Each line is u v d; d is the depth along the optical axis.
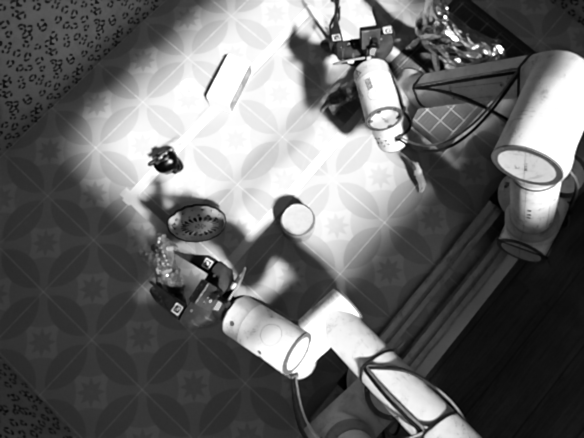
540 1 1.534
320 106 1.454
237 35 1.500
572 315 2.111
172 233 1.311
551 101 0.773
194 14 1.515
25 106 1.358
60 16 1.240
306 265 1.356
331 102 1.362
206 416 1.273
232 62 1.407
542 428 2.014
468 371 2.060
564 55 0.811
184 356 1.304
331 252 1.364
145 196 1.393
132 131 1.434
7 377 1.240
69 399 1.278
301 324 0.928
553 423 2.018
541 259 1.144
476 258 1.363
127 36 1.498
